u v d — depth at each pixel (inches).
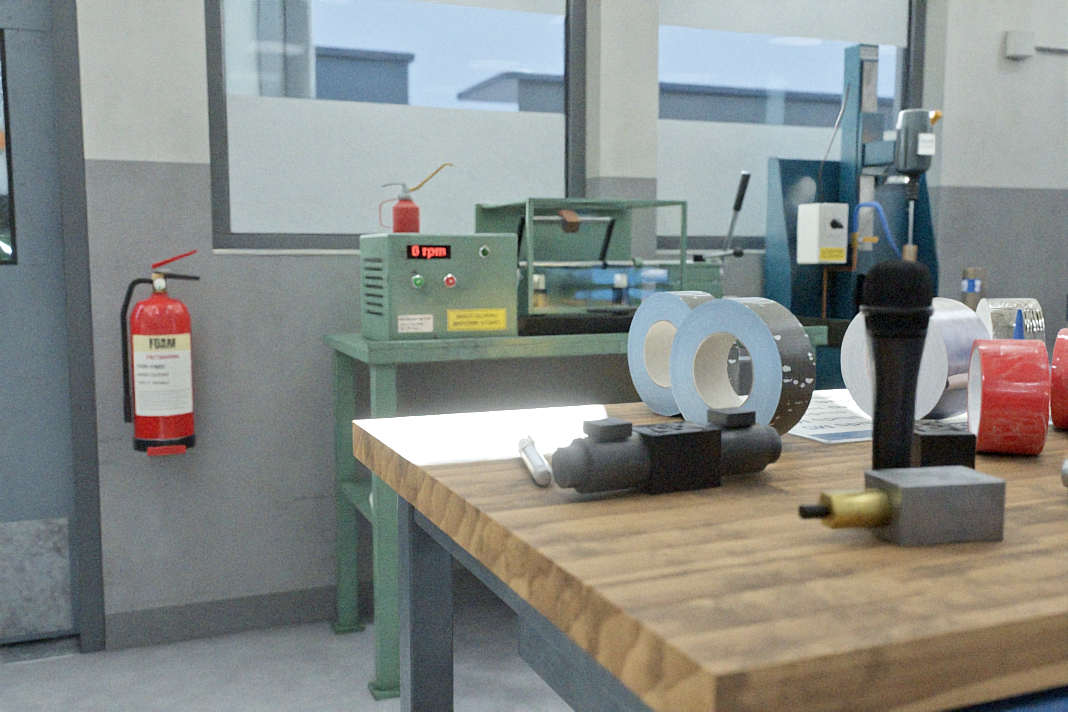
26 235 103.80
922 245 136.50
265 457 109.86
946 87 141.09
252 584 110.54
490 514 28.73
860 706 19.16
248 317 107.88
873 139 127.93
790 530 27.07
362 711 91.25
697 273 110.24
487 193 122.11
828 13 138.51
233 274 106.91
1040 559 24.56
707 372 40.60
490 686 96.42
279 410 109.98
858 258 130.14
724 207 134.98
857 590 22.26
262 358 108.81
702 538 26.30
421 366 115.68
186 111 103.77
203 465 107.46
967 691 20.17
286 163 112.81
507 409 120.22
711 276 110.96
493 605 118.57
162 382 98.82
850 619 20.50
